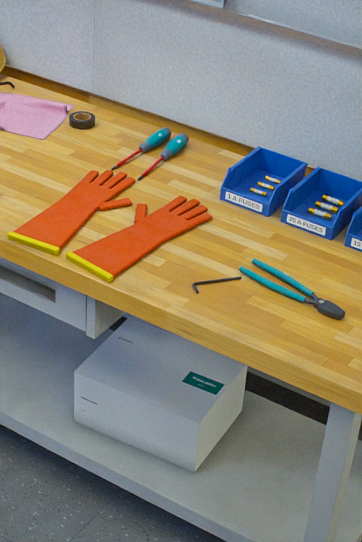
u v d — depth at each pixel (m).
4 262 2.226
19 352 2.855
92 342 2.911
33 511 2.676
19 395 2.711
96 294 2.053
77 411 2.621
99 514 2.682
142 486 2.478
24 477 2.774
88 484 2.768
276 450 2.599
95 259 2.075
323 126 2.356
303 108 2.363
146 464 2.534
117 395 2.521
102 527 2.646
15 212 2.223
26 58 2.751
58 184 2.329
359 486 2.509
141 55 2.543
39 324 2.963
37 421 2.635
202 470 2.528
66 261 2.083
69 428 2.622
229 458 2.567
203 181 2.377
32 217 2.210
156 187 2.342
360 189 2.268
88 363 2.584
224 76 2.440
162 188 2.340
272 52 2.340
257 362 1.902
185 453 2.503
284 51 2.322
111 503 2.717
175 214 2.234
